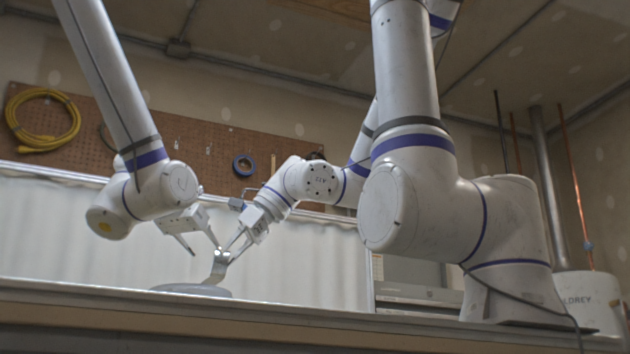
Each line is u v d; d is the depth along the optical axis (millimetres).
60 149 2727
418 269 3265
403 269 3225
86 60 1218
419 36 1229
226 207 2333
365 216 1120
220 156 3047
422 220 1033
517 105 3741
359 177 1599
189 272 2164
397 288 2745
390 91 1183
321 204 3183
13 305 703
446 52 3255
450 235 1062
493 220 1096
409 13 1247
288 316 859
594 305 3013
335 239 2469
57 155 2711
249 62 3310
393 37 1227
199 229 1497
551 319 1035
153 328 759
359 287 2440
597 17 3019
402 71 1187
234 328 802
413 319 938
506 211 1115
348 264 2463
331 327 875
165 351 764
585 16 3011
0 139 2635
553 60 3333
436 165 1082
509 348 979
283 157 3198
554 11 2974
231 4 2898
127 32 3071
